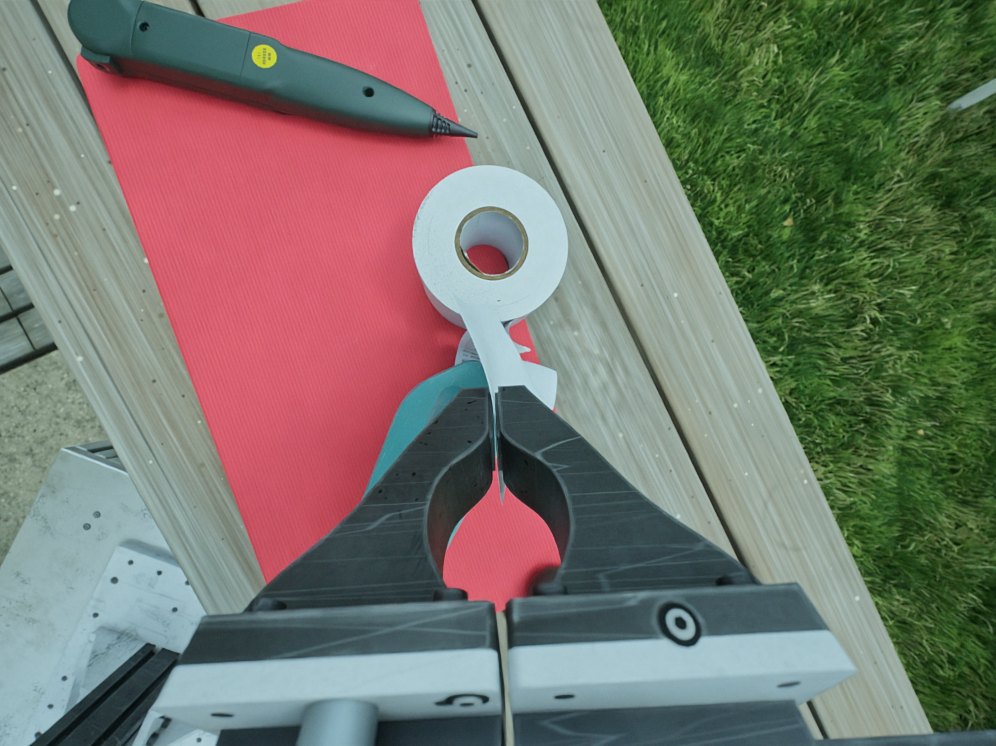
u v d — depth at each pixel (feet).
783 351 3.405
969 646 3.612
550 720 0.170
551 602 0.170
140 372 0.748
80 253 0.737
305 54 0.696
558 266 0.660
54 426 2.849
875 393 3.669
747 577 0.183
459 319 0.703
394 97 0.720
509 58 0.835
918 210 3.661
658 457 0.869
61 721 1.143
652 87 3.422
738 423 0.893
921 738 0.172
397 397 0.789
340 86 0.701
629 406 0.861
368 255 0.783
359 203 0.782
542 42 0.843
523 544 0.818
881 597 3.668
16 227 0.725
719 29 3.499
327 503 0.772
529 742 0.164
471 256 0.808
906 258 3.629
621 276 0.862
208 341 0.748
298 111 0.725
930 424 3.738
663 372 0.873
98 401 0.739
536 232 0.656
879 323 3.593
